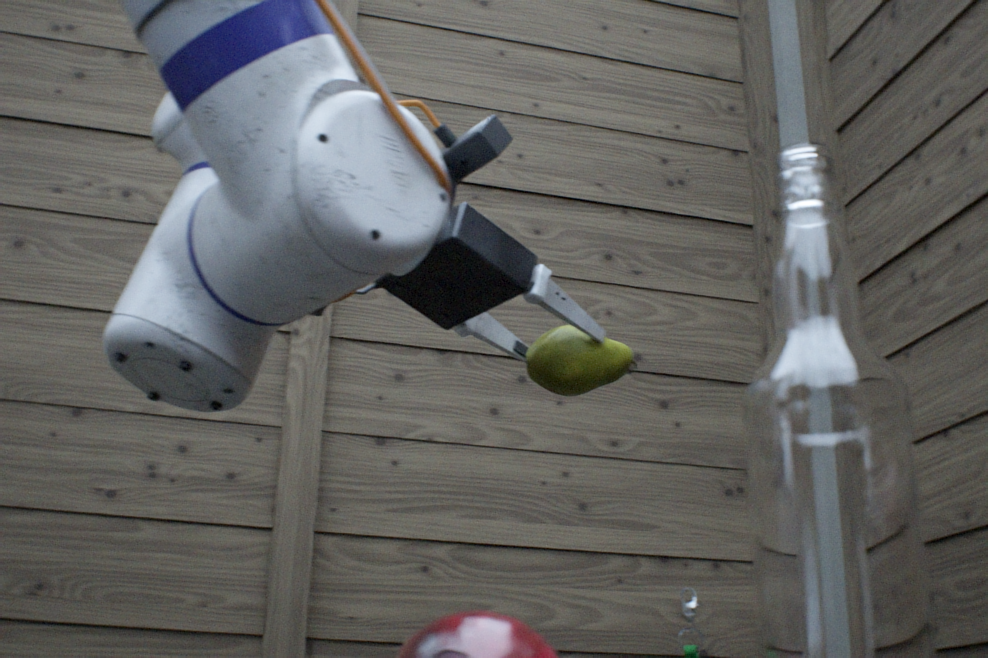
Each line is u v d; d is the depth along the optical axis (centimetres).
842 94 137.9
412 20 136.7
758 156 141.6
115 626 103.9
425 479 116.9
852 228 132.0
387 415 118.4
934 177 116.9
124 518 107.5
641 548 120.3
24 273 113.3
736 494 125.8
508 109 135.8
